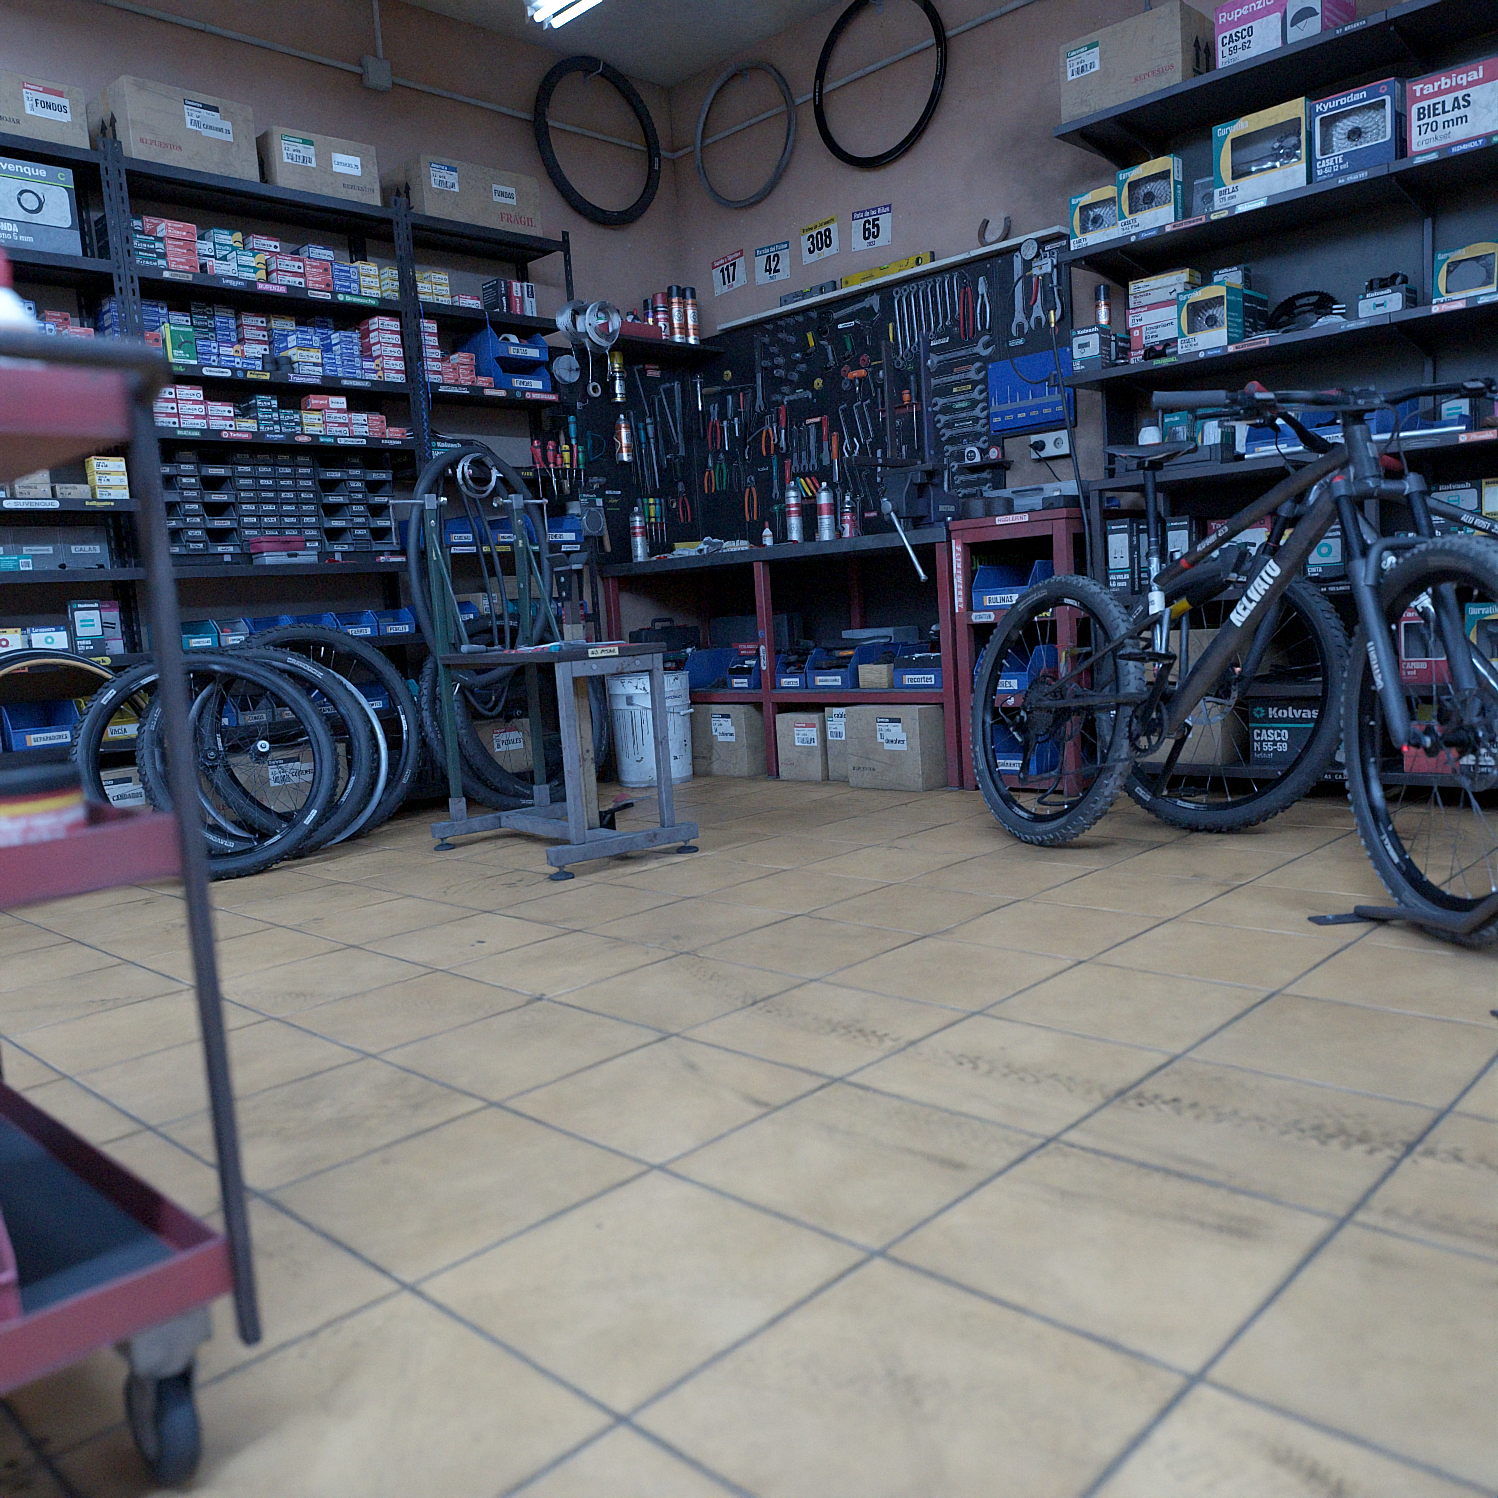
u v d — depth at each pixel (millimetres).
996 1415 1028
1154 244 3954
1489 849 2893
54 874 881
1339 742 3055
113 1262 1031
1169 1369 1076
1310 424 3623
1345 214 3766
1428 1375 1041
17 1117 1342
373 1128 1714
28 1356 878
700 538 5912
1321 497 2484
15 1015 2376
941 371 4856
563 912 2905
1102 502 3937
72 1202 1149
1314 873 2781
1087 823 3098
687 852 3505
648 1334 1179
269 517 4319
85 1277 1009
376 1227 1428
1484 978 2011
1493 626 3277
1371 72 3714
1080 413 4496
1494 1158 1408
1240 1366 1070
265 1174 1590
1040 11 4407
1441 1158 1417
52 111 3640
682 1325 1190
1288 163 3665
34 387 863
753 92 5350
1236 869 2869
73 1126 1797
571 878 3278
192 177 3903
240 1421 1089
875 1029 1970
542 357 4860
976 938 2448
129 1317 926
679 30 5132
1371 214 3759
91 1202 1146
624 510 5556
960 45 4641
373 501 4531
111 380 898
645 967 2406
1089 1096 1656
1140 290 4127
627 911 2871
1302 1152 1455
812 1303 1212
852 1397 1064
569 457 4880
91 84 3983
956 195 4733
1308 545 2528
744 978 2290
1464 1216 1289
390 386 4404
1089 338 4093
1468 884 2596
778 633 5356
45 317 3795
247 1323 978
